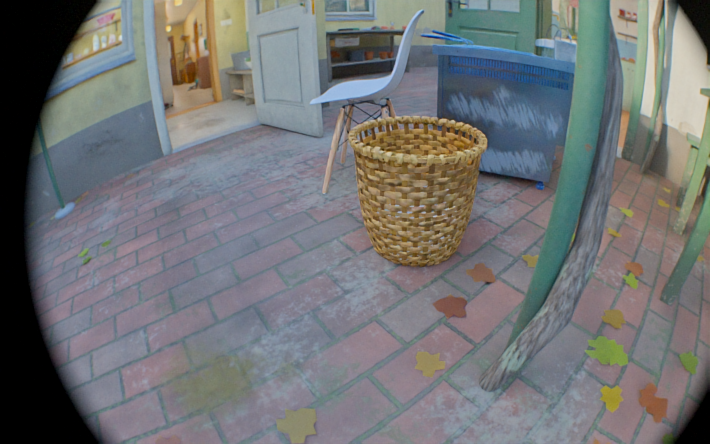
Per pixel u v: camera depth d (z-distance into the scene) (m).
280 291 0.962
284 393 0.664
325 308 0.907
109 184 1.813
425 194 0.865
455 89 1.408
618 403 0.549
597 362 0.676
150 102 1.933
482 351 0.763
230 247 1.154
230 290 0.957
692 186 1.004
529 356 0.550
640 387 0.570
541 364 0.706
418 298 0.937
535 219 1.283
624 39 3.798
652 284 0.888
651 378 0.581
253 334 0.813
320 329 0.840
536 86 1.258
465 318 0.863
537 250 1.106
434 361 0.744
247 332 0.817
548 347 0.748
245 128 2.612
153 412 0.546
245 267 1.056
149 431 0.496
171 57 9.595
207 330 0.809
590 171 0.411
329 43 4.322
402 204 0.888
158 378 0.639
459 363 0.738
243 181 1.656
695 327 0.672
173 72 9.962
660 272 0.934
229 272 1.031
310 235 1.217
